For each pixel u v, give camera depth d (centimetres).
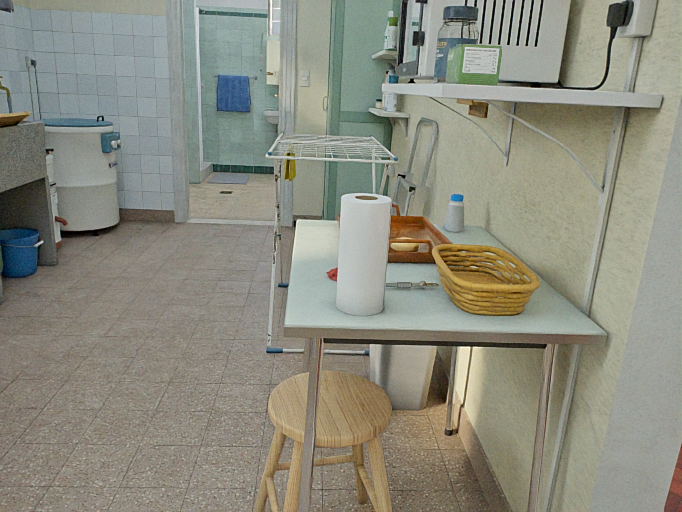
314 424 110.9
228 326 272.7
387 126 386.9
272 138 716.5
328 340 107.5
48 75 426.9
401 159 346.3
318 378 108.4
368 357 248.2
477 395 179.9
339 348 255.4
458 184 211.2
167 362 235.5
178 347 249.1
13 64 392.9
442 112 241.0
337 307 106.0
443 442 190.8
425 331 99.6
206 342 255.1
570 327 102.6
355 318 102.0
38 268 340.2
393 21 334.7
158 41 422.6
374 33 368.8
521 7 115.6
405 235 159.1
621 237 100.0
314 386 108.6
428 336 100.0
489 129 176.4
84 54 423.3
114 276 332.8
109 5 413.8
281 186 467.1
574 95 88.3
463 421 190.8
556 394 123.7
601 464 105.1
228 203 544.3
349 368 237.7
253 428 193.5
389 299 112.0
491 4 115.3
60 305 287.9
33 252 325.4
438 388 225.2
